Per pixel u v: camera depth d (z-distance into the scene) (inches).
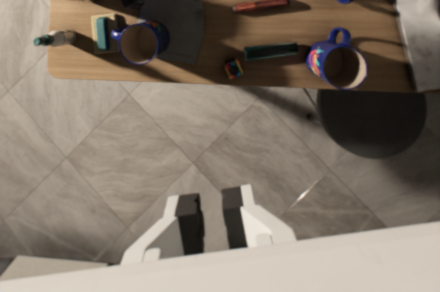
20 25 57.41
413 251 2.93
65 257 54.19
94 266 49.61
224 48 24.97
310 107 52.36
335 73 23.86
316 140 51.96
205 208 52.77
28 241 54.89
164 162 53.79
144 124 54.47
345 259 2.98
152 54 24.99
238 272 3.07
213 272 3.12
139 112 54.66
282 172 52.10
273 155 52.38
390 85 23.78
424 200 50.07
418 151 50.58
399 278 2.70
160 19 25.48
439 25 23.16
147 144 54.21
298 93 52.65
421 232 3.14
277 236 3.81
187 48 25.12
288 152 52.21
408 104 33.78
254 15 24.93
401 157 50.74
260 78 24.60
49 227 54.74
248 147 52.79
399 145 33.79
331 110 34.64
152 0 25.64
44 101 56.18
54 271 48.49
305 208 51.46
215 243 52.30
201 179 53.11
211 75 24.92
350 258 2.98
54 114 55.89
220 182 52.82
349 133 34.12
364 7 24.28
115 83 55.32
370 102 34.07
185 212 4.73
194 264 3.28
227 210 4.62
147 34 25.11
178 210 4.81
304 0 24.68
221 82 24.83
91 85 55.65
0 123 56.61
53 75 25.99
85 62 25.83
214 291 2.91
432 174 50.21
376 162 51.00
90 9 26.07
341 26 24.33
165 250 4.32
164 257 4.27
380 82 23.85
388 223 50.30
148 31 25.10
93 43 25.88
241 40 24.90
